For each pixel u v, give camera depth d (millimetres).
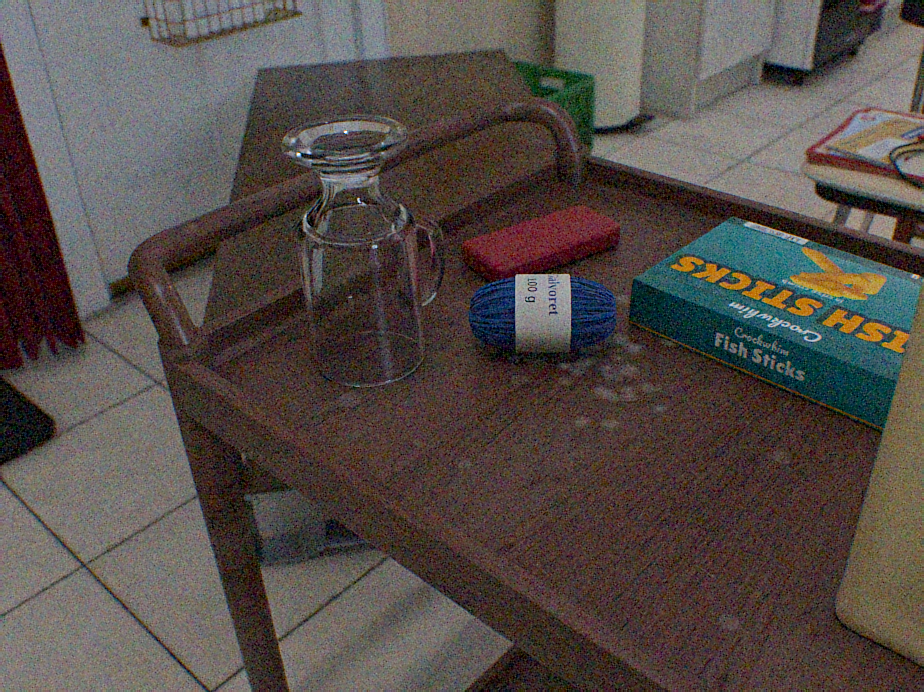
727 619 400
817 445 496
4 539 1492
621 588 417
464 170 1585
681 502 463
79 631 1325
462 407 538
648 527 449
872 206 1426
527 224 699
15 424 1748
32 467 1647
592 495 470
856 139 1498
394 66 2140
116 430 1730
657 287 577
